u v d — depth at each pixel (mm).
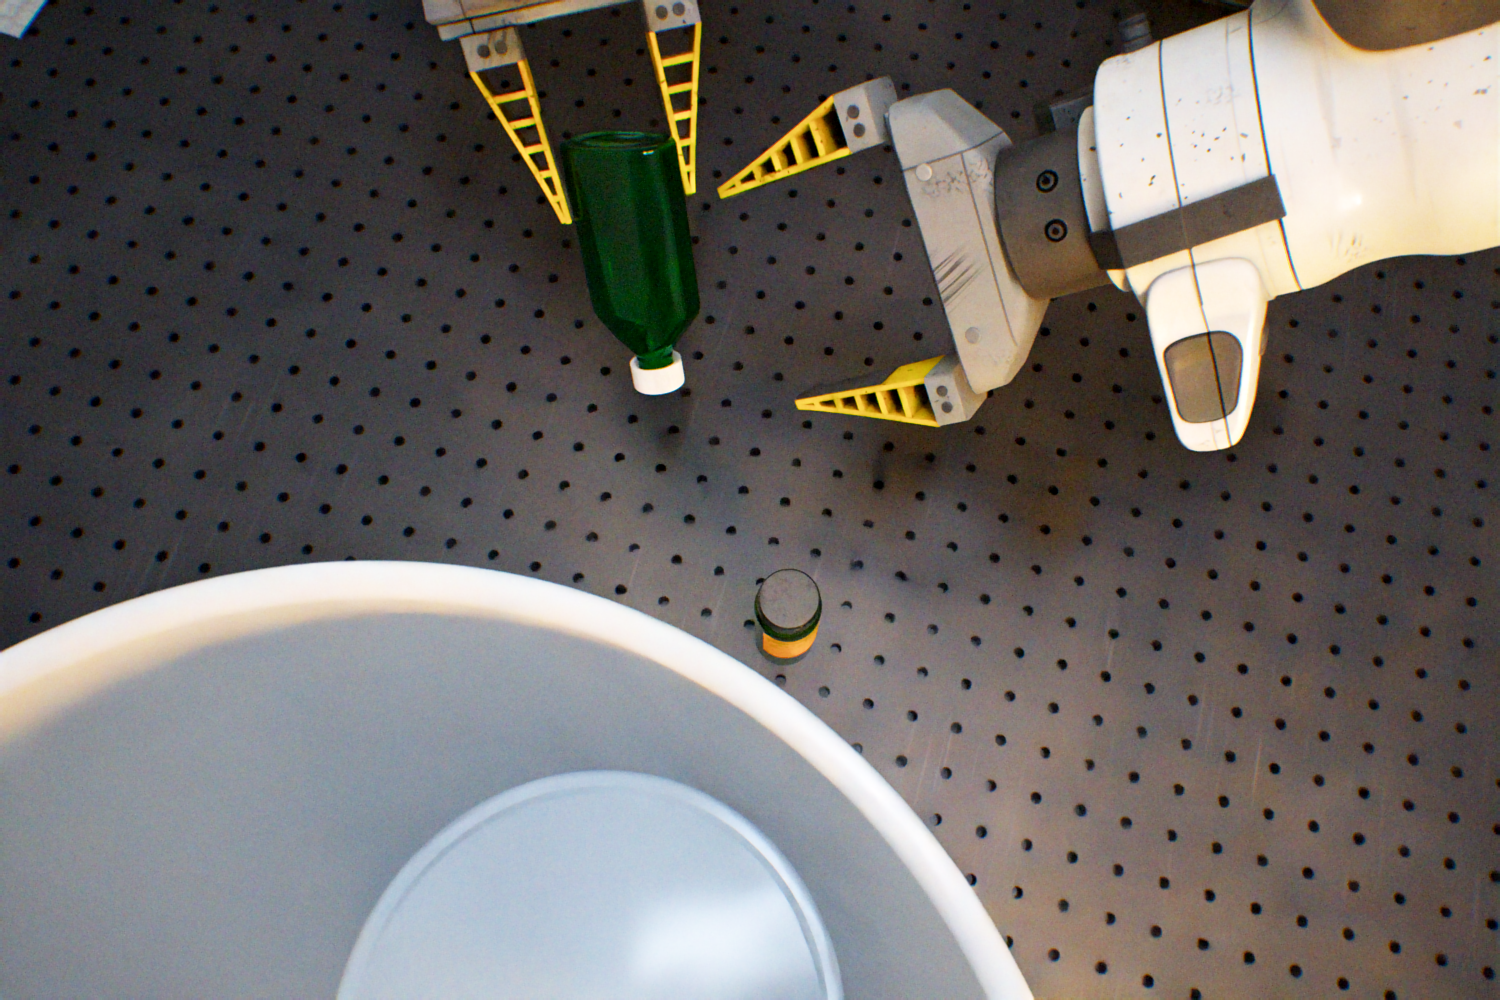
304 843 426
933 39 725
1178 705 601
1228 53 310
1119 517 632
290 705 306
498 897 550
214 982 415
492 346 645
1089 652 607
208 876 374
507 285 658
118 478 611
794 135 390
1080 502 633
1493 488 648
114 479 611
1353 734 601
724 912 552
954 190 365
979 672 601
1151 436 653
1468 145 282
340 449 622
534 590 231
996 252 369
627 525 617
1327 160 299
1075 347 663
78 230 655
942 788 582
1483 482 650
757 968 545
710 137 695
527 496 619
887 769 583
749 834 568
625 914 550
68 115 680
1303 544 632
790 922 552
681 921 550
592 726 408
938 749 588
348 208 668
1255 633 615
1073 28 733
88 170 668
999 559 621
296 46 701
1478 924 574
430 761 438
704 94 704
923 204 372
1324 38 290
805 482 629
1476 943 571
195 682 263
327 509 620
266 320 644
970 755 588
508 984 538
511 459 625
